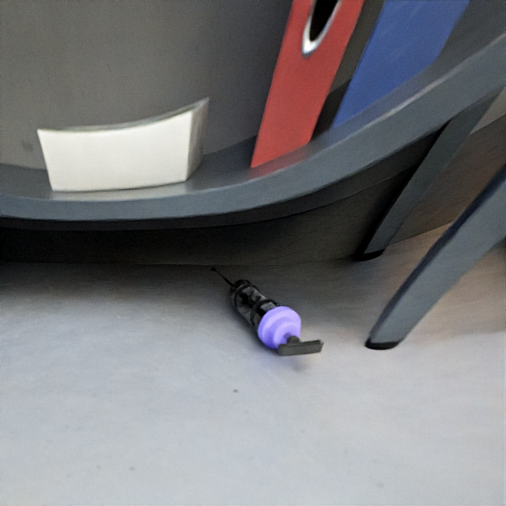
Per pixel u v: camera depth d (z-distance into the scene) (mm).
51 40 963
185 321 725
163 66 897
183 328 698
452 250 490
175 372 566
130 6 894
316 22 591
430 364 515
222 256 1029
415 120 480
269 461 394
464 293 651
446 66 495
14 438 465
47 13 953
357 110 558
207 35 865
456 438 399
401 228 905
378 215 898
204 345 632
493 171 867
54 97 996
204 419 464
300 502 347
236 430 441
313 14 590
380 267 834
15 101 1040
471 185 874
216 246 1017
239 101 874
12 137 1079
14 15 981
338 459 388
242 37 852
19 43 993
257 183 519
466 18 622
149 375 565
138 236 1077
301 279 876
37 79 1000
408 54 543
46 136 678
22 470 416
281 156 577
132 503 363
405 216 846
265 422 448
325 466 382
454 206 886
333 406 463
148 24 890
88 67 948
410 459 380
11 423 492
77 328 744
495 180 480
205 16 860
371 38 542
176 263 1092
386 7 536
